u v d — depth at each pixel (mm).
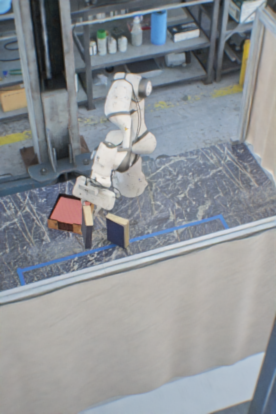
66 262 3320
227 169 3765
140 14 5125
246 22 5387
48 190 3651
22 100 5209
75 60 5160
